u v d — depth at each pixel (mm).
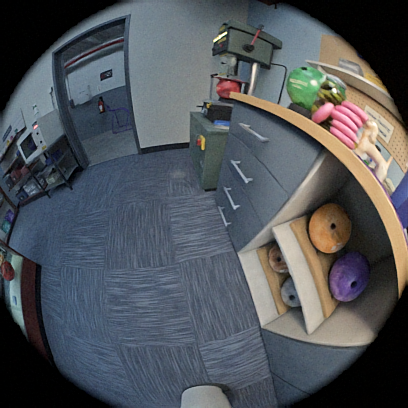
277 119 279
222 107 759
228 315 597
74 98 1279
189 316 588
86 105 1668
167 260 815
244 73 885
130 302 592
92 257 727
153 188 1224
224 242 927
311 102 207
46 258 548
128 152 1687
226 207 833
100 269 687
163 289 687
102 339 335
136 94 955
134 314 543
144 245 864
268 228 469
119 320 486
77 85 1037
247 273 688
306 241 401
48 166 792
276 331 334
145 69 731
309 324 200
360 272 131
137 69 697
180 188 1243
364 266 127
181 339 477
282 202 349
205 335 505
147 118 1255
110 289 615
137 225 960
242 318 578
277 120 280
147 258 807
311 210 508
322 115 130
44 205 928
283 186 334
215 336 501
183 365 335
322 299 241
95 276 642
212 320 576
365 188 82
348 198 372
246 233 612
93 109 1876
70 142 987
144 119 1252
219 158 927
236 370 295
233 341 470
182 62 767
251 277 671
